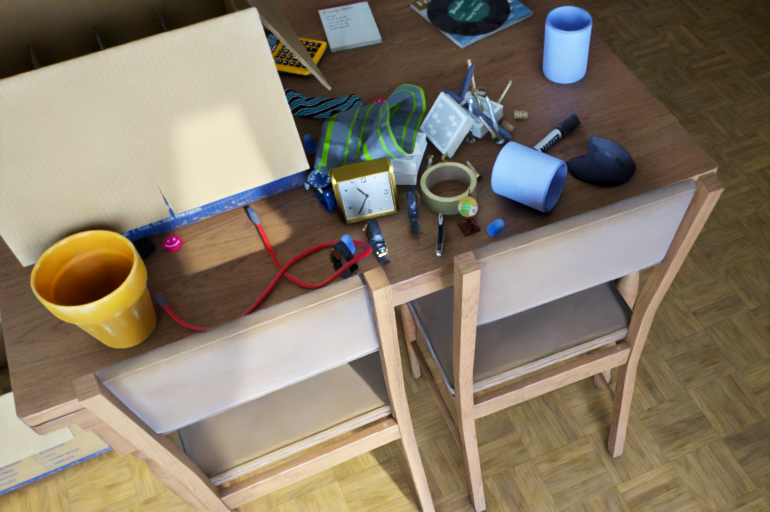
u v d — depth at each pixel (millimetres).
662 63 2532
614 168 1143
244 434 1284
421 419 1821
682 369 1886
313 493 1723
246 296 1067
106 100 908
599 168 1145
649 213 1003
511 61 1340
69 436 1577
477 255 940
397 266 1092
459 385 1250
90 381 834
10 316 1054
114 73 895
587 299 1419
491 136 1234
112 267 1003
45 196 938
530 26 1394
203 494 1212
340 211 1102
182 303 1061
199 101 952
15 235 949
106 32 1163
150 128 945
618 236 1021
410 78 1319
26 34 1113
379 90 1303
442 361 1363
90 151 931
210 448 1270
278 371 1009
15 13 1084
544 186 1076
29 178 920
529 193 1093
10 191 919
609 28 2639
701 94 2445
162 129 952
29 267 1101
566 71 1280
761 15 2667
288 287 1074
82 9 1121
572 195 1163
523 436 1793
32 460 1682
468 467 1526
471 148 1222
